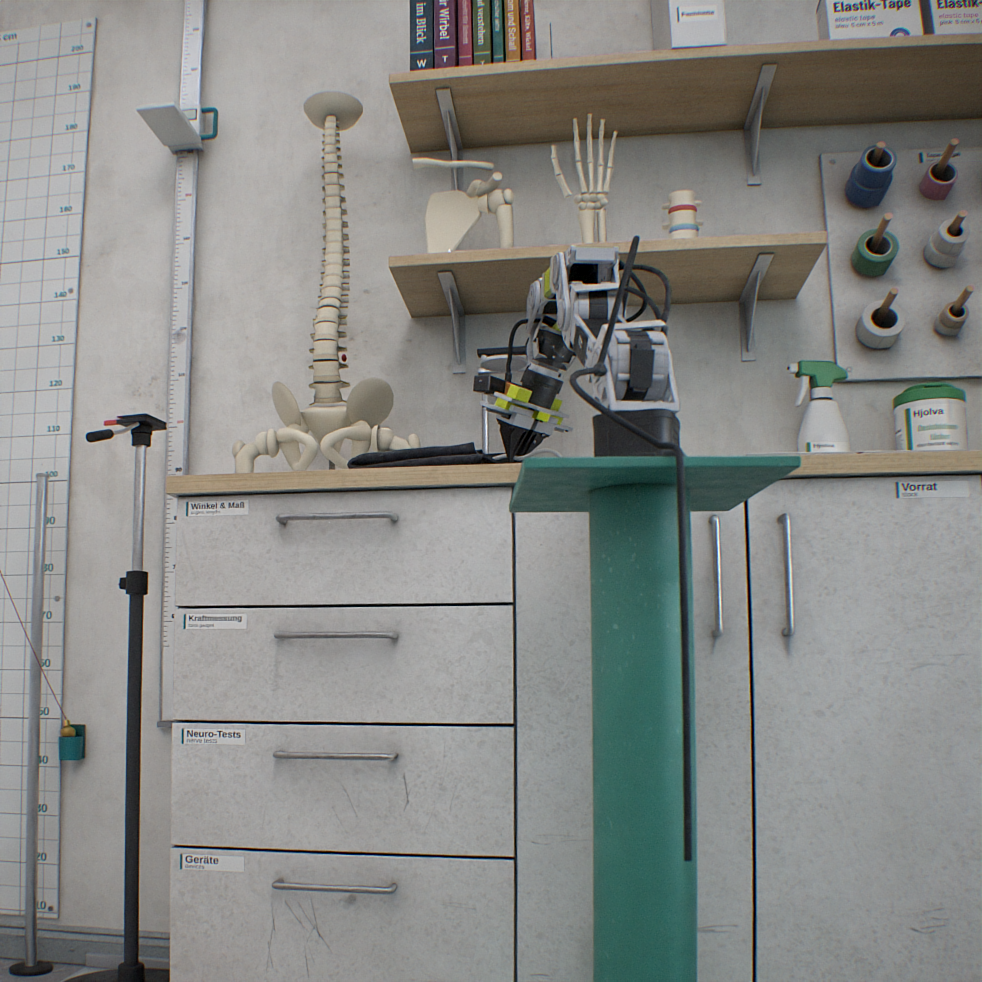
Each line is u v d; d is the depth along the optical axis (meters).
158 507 2.004
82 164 2.107
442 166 1.795
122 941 1.909
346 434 1.726
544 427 1.641
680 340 1.853
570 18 1.957
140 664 1.774
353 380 1.958
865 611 1.323
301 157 2.028
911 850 1.281
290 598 1.467
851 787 1.303
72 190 2.104
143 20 2.132
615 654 1.077
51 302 2.084
